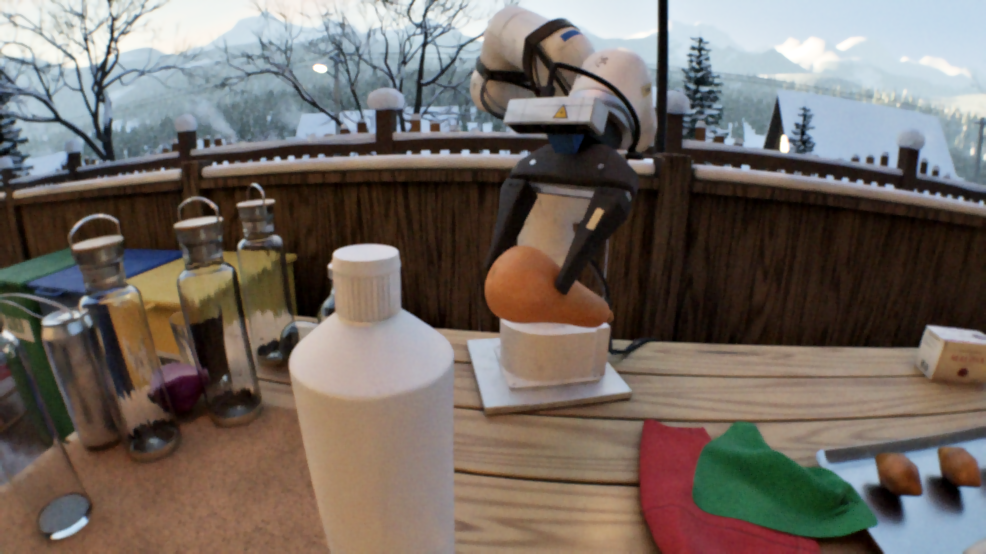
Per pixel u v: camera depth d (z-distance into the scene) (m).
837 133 25.786
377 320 0.195
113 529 0.297
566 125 0.351
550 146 0.420
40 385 1.198
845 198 1.074
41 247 1.679
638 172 1.162
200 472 0.396
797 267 1.206
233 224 1.439
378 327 0.194
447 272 1.377
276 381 0.600
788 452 0.441
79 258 0.327
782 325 1.267
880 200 1.062
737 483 0.390
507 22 0.530
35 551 0.245
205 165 1.386
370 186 1.329
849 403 0.521
